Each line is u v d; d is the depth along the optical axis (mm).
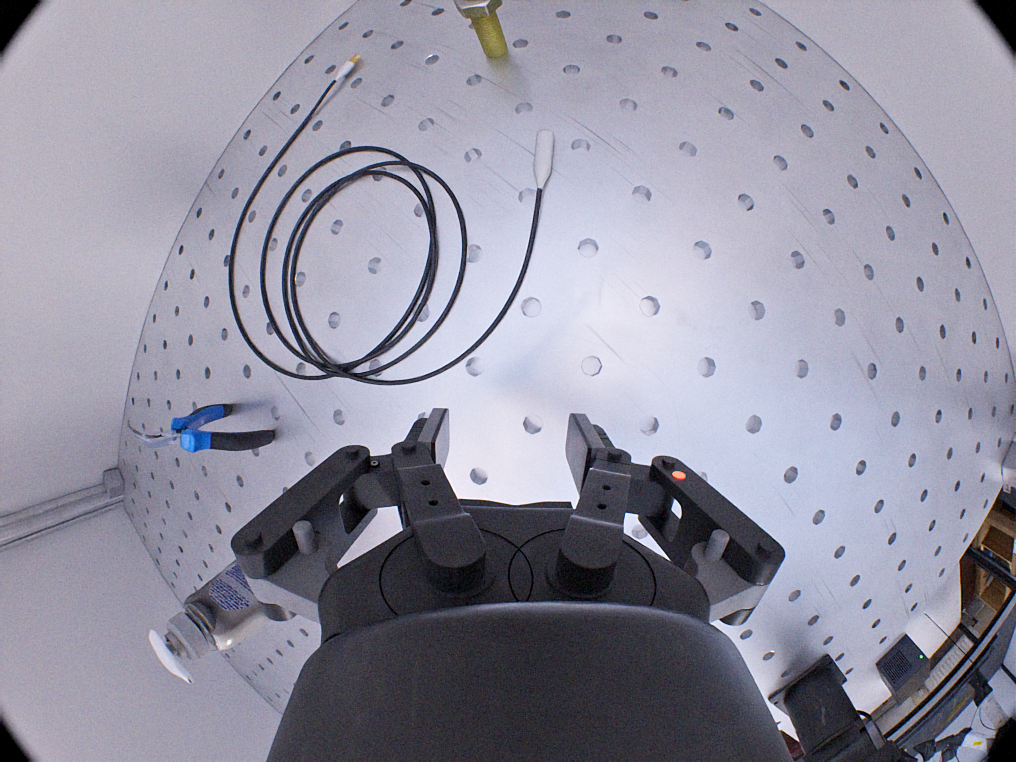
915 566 166
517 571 69
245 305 266
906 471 168
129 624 268
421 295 232
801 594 198
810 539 194
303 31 208
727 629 213
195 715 247
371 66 220
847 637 187
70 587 203
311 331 252
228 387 280
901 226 150
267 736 312
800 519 195
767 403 195
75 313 199
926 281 148
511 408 228
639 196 208
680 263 198
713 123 179
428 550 62
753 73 163
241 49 176
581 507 82
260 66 210
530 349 222
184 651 128
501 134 209
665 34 172
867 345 172
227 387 280
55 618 141
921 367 162
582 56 189
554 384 221
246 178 256
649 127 189
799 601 198
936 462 158
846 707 132
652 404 210
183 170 233
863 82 127
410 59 213
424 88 214
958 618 556
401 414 243
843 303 174
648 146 191
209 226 271
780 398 192
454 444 238
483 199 217
